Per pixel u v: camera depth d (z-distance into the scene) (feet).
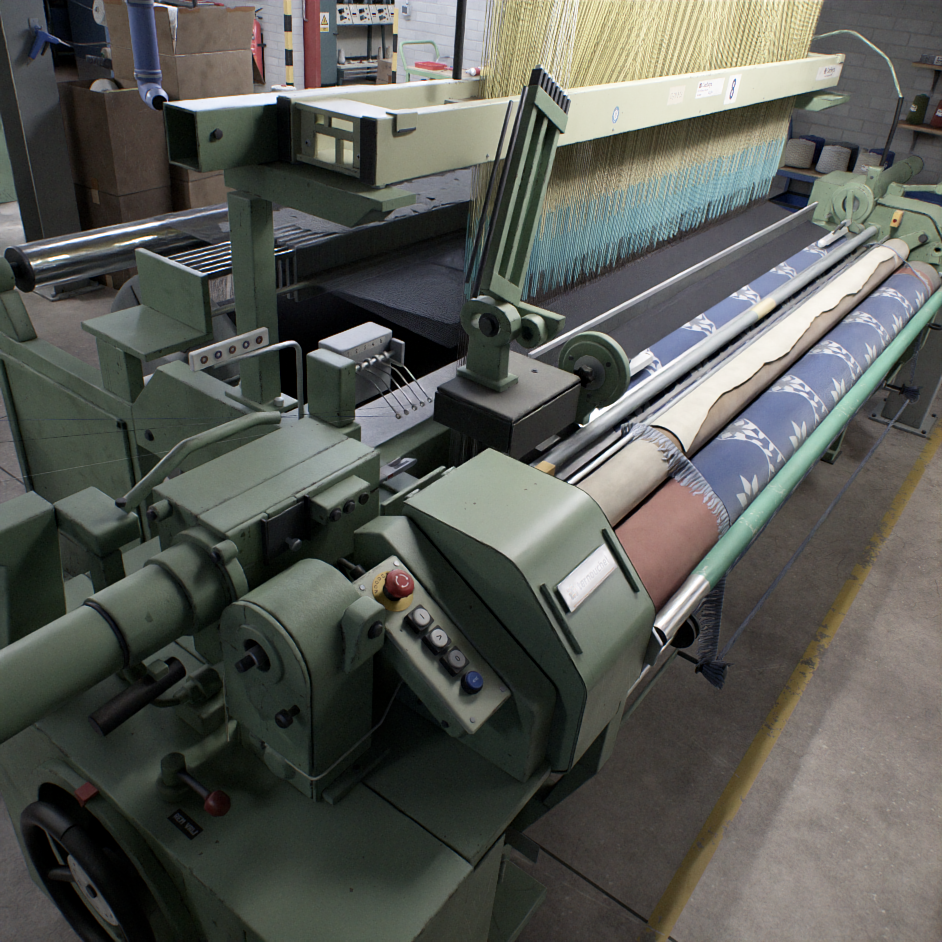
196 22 13.654
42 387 6.972
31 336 7.010
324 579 3.503
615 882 6.157
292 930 3.261
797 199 19.200
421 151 4.419
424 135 4.390
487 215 5.865
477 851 3.627
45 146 13.230
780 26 8.496
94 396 6.483
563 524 3.977
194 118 4.357
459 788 3.886
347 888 3.423
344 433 4.873
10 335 6.987
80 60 30.785
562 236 6.341
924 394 12.489
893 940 5.964
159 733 3.987
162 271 6.252
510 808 3.819
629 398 5.709
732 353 7.021
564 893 6.052
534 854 5.328
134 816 3.615
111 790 3.710
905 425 12.814
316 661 3.327
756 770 7.123
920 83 17.135
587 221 6.578
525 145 4.535
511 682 3.708
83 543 3.849
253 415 4.303
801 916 6.057
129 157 13.693
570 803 6.694
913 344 10.571
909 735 7.603
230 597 3.603
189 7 28.736
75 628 3.178
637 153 6.936
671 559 4.789
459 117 4.564
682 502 5.159
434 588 3.796
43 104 12.967
